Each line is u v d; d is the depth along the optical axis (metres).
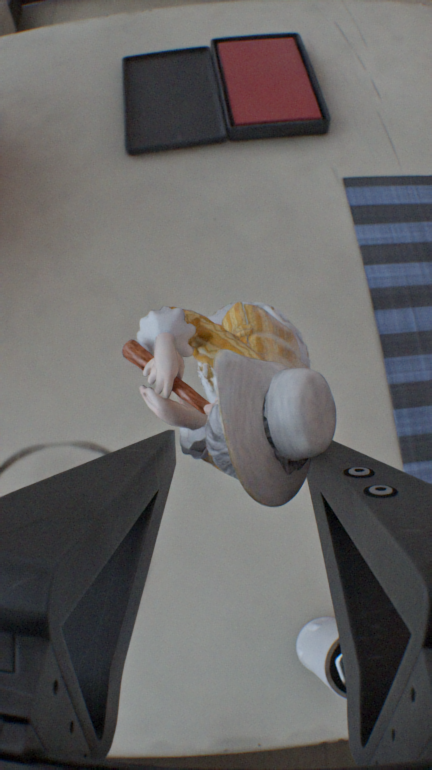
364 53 0.431
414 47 0.434
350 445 0.322
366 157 0.390
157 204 0.383
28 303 0.363
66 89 0.431
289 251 0.366
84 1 1.808
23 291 0.366
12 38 0.465
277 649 0.287
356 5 0.458
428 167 0.386
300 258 0.364
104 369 0.345
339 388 0.334
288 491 0.116
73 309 0.360
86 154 0.403
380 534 0.086
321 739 0.270
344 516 0.108
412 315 0.345
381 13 0.453
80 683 0.098
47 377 0.345
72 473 0.108
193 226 0.376
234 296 0.357
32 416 0.337
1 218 0.388
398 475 0.107
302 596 0.296
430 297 0.348
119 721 0.277
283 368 0.122
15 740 0.058
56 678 0.072
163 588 0.301
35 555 0.074
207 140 0.392
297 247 0.366
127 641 0.110
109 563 0.116
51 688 0.070
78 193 0.391
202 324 0.146
